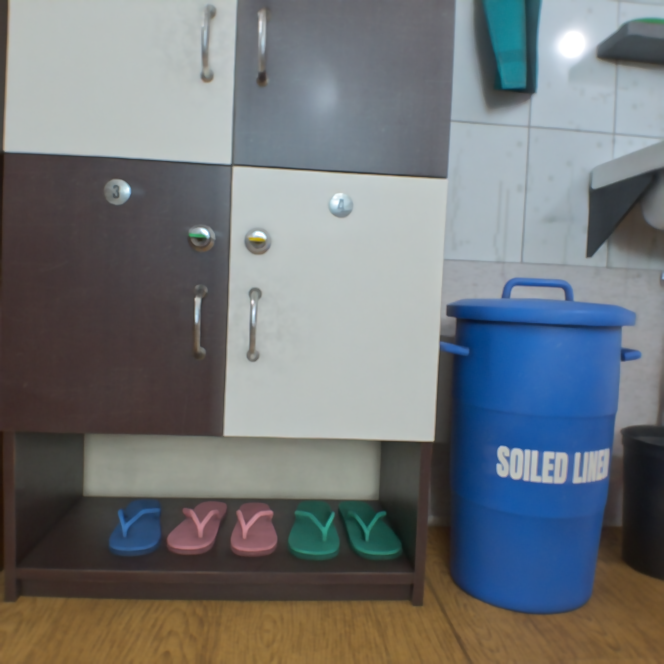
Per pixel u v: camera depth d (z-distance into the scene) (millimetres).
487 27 1318
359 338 950
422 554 998
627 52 1298
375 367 954
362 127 932
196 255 922
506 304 967
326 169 931
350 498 1344
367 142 934
